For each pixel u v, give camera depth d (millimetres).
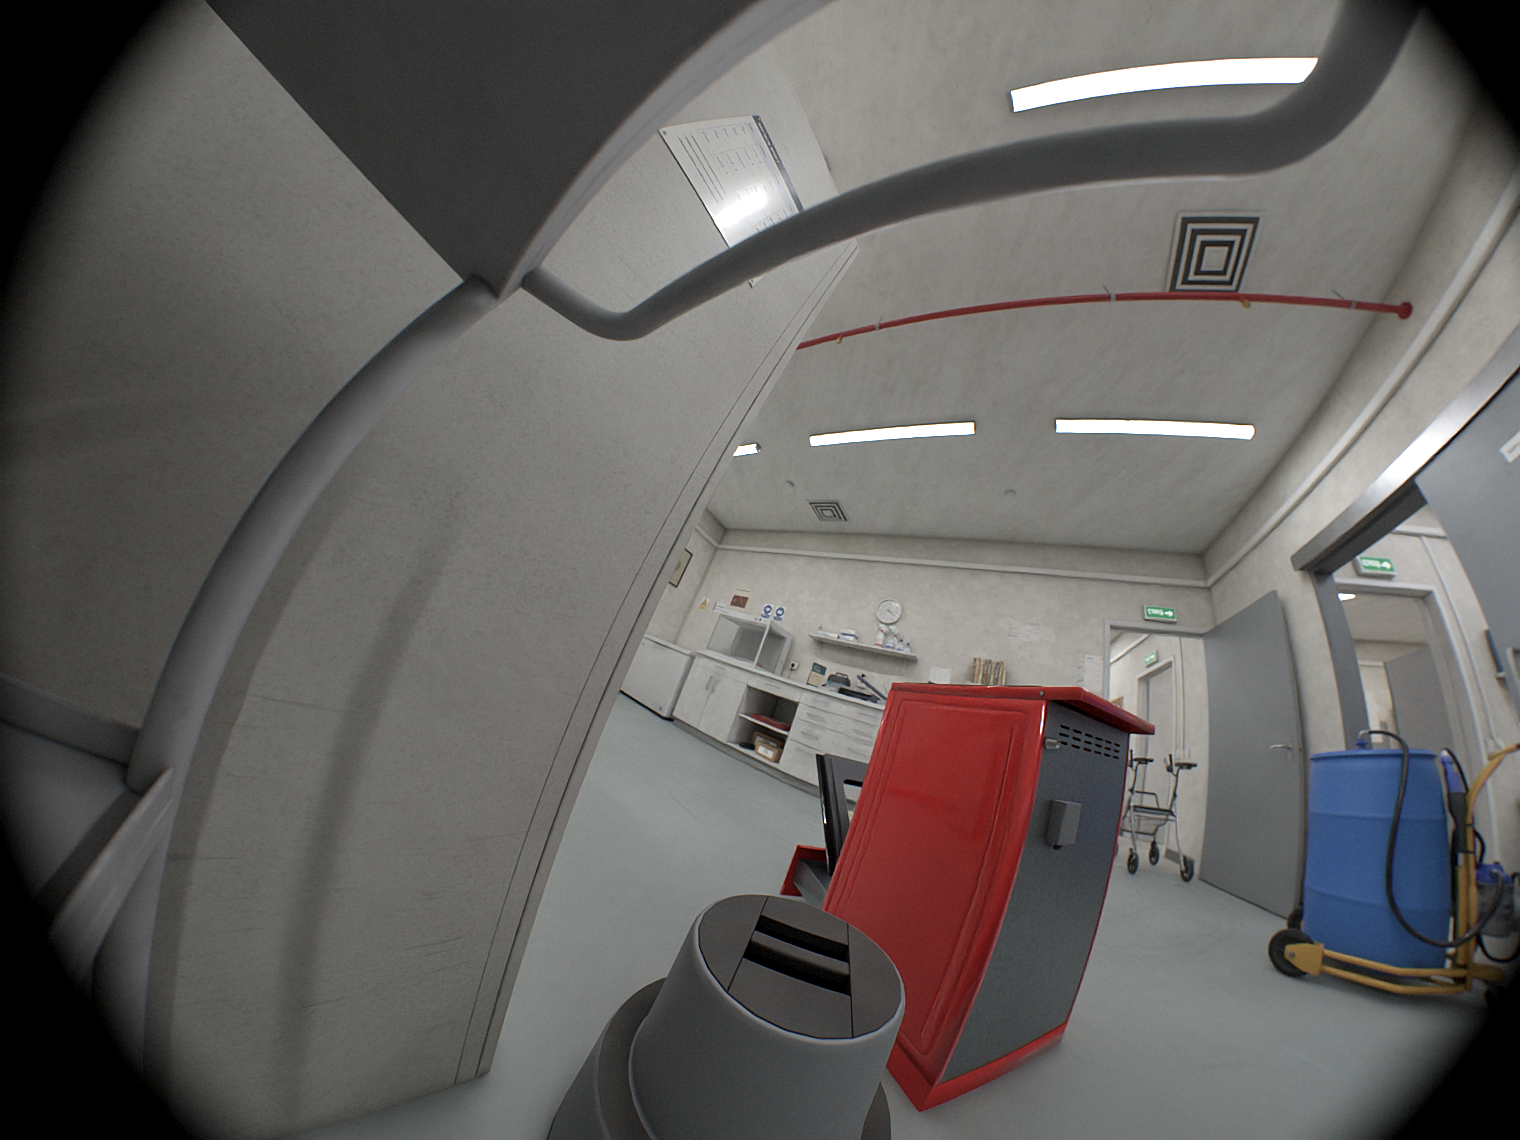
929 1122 193
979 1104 214
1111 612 2619
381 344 157
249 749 86
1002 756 560
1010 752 549
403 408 182
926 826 623
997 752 575
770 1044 152
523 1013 244
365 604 170
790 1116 113
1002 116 795
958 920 430
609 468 360
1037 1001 345
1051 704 543
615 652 381
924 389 2321
